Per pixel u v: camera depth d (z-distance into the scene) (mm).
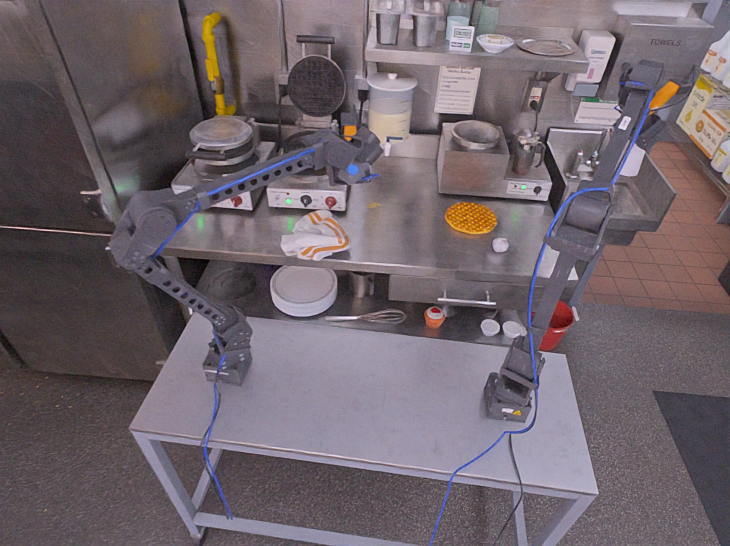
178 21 1677
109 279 1554
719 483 1866
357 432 1139
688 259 2925
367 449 1108
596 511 1771
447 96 1830
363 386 1238
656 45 1551
